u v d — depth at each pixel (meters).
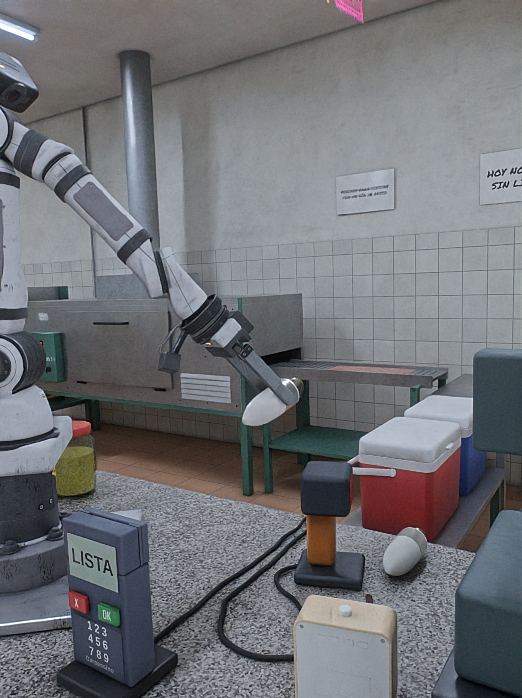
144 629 0.564
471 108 3.475
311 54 4.002
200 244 4.738
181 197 4.790
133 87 4.097
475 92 3.452
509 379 0.436
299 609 0.694
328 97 3.971
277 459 4.299
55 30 3.715
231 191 4.507
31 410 0.762
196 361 3.674
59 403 5.199
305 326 4.277
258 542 0.888
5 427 0.743
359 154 3.897
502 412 0.441
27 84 0.823
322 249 4.125
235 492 3.648
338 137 3.965
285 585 0.759
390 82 3.724
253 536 0.909
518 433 0.437
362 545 0.865
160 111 4.804
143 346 3.888
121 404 5.482
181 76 4.610
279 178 4.258
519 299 3.447
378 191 3.840
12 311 0.751
